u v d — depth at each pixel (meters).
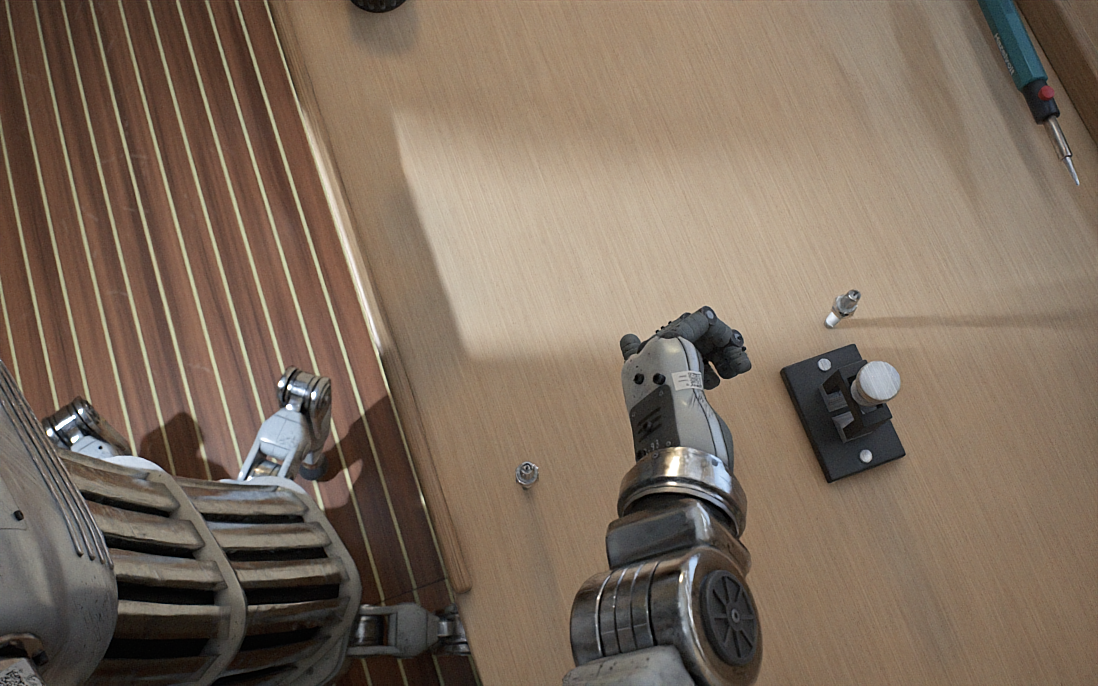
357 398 1.696
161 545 0.921
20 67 1.862
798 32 0.880
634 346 0.637
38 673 0.492
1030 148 0.854
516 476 0.713
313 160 1.823
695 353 0.568
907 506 0.761
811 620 0.735
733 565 0.488
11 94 1.845
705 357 0.630
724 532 0.499
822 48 0.876
